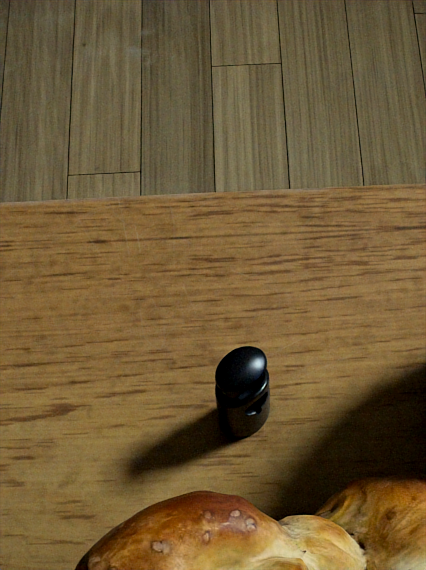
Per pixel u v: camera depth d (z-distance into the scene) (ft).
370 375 1.425
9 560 1.343
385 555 1.201
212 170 4.618
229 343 1.453
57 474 1.387
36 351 1.459
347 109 4.720
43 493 1.377
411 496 1.232
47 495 1.376
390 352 1.438
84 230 1.533
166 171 4.625
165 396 1.425
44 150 4.695
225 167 4.621
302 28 4.913
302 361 1.438
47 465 1.392
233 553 1.166
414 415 1.400
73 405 1.425
